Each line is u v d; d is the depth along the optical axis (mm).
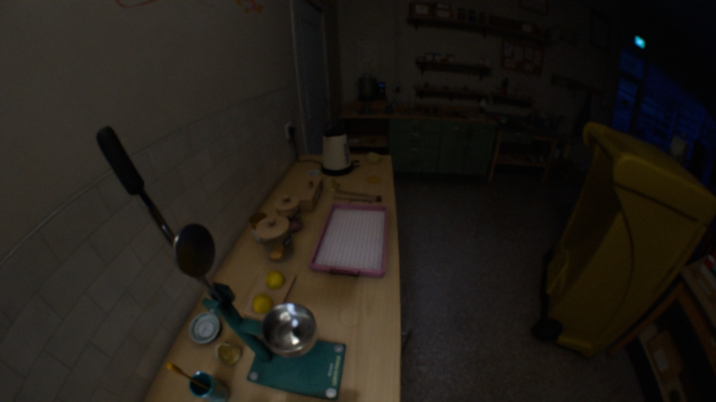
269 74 1010
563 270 1077
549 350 949
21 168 129
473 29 2272
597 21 1569
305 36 1461
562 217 2070
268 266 707
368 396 369
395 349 461
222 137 708
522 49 2231
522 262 1648
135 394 269
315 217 925
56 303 169
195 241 244
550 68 2254
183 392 335
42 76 136
